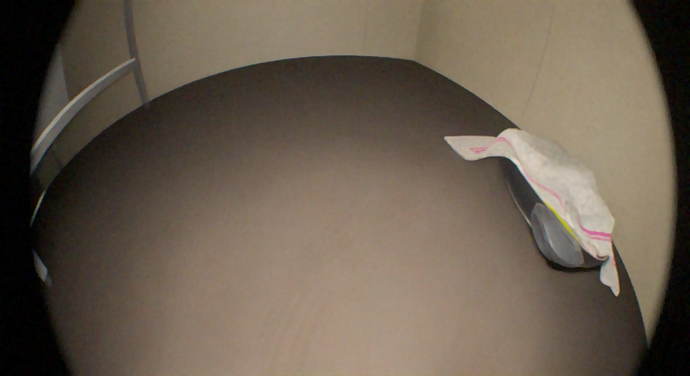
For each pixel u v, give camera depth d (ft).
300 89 1.549
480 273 0.544
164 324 0.328
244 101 1.375
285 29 2.265
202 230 0.571
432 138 1.114
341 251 0.585
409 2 2.453
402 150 0.986
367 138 1.037
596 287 0.397
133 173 0.732
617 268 0.406
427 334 0.427
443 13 2.162
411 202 0.743
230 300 0.439
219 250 0.534
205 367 0.300
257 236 0.589
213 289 0.447
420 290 0.511
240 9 1.815
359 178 0.813
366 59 2.749
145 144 0.963
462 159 0.995
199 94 1.639
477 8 1.596
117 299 0.286
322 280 0.518
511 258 0.578
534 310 0.427
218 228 0.588
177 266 0.461
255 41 2.208
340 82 1.730
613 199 0.573
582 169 0.617
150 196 0.635
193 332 0.349
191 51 1.831
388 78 1.991
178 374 0.255
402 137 1.080
